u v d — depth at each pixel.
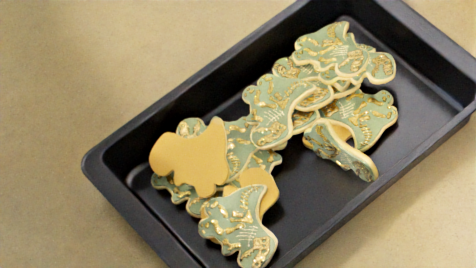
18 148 1.173
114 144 1.103
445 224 1.103
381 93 1.170
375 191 1.058
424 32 1.159
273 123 1.124
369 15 1.212
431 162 1.142
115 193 1.069
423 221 1.106
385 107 1.161
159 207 1.126
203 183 1.102
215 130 1.099
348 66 1.146
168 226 1.113
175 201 1.113
